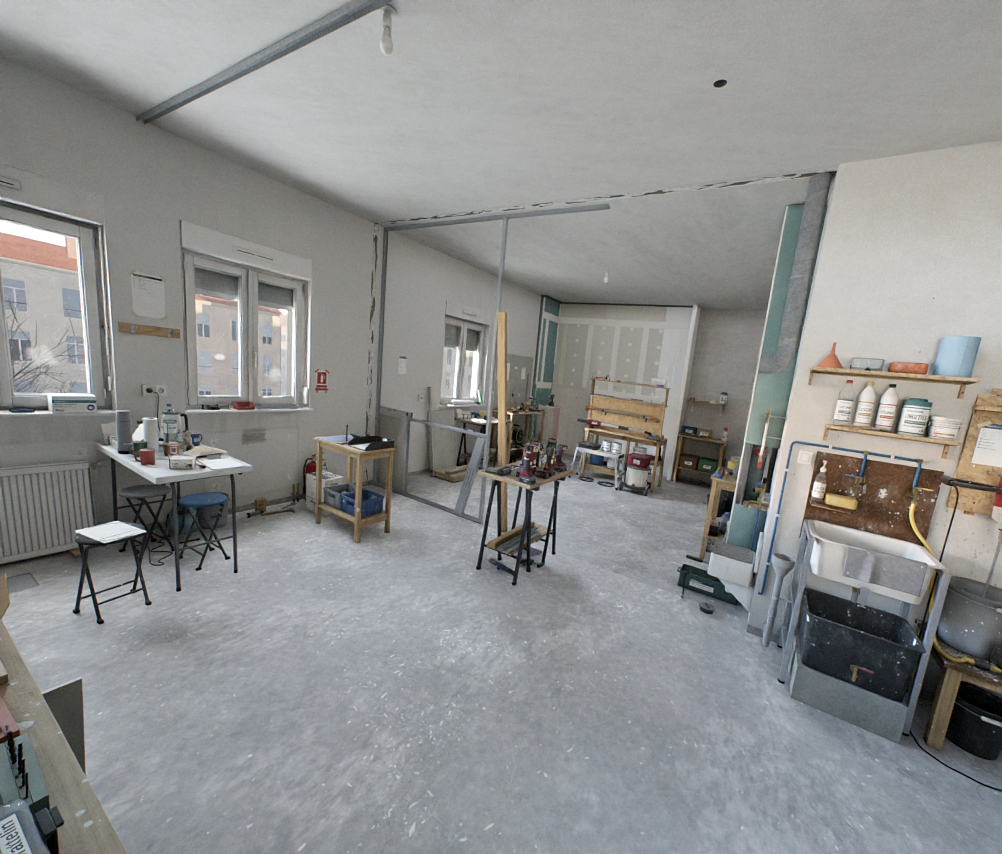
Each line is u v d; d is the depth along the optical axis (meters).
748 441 3.654
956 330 2.516
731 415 7.884
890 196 2.620
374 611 2.963
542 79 2.262
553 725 2.178
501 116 2.640
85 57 2.609
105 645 2.362
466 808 1.718
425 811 1.688
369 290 5.258
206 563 3.308
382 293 5.393
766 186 3.118
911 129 2.348
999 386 2.446
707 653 2.929
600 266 5.920
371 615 2.913
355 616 2.880
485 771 1.886
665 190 3.371
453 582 3.487
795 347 3.035
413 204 4.358
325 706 2.126
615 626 3.130
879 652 2.338
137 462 2.929
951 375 2.420
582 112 2.503
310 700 2.150
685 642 3.028
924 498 2.636
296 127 3.079
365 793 1.730
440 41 2.083
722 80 2.169
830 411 2.862
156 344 3.557
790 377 3.451
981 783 2.152
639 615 3.316
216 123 3.176
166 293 3.559
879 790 2.040
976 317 2.470
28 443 3.049
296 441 4.760
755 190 3.196
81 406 3.215
